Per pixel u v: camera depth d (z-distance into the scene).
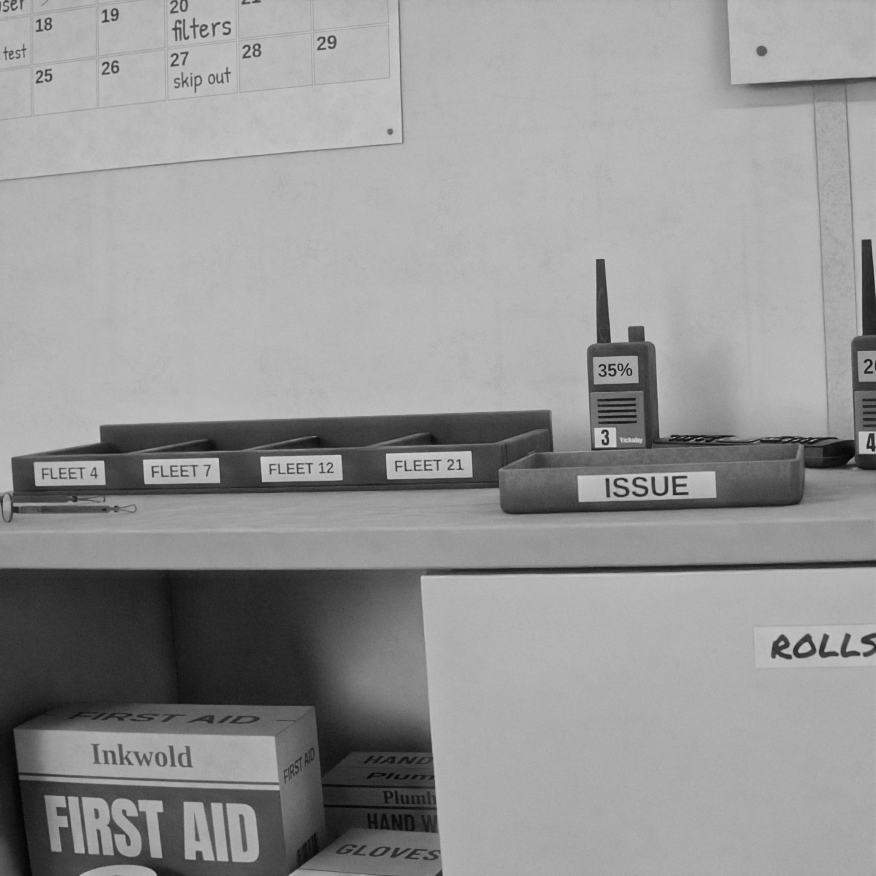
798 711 0.954
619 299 1.490
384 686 1.542
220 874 1.202
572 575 0.971
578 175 1.490
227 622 1.564
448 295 1.514
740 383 1.477
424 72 1.507
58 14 1.561
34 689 1.295
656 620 0.964
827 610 0.949
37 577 1.314
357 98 1.516
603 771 0.974
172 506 1.149
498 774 0.984
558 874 0.982
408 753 1.463
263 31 1.528
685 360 1.483
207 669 1.570
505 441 1.224
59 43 1.562
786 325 1.468
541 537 0.971
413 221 1.515
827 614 0.949
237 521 1.041
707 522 0.957
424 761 1.434
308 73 1.523
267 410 1.547
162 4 1.543
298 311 1.537
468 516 1.026
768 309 1.470
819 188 1.456
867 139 1.449
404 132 1.513
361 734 1.549
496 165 1.501
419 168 1.512
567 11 1.484
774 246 1.466
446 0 1.501
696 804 0.966
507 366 1.508
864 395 1.207
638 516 0.991
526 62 1.492
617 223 1.487
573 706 0.975
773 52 1.432
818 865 0.957
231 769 1.197
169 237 1.554
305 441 1.356
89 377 1.575
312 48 1.521
